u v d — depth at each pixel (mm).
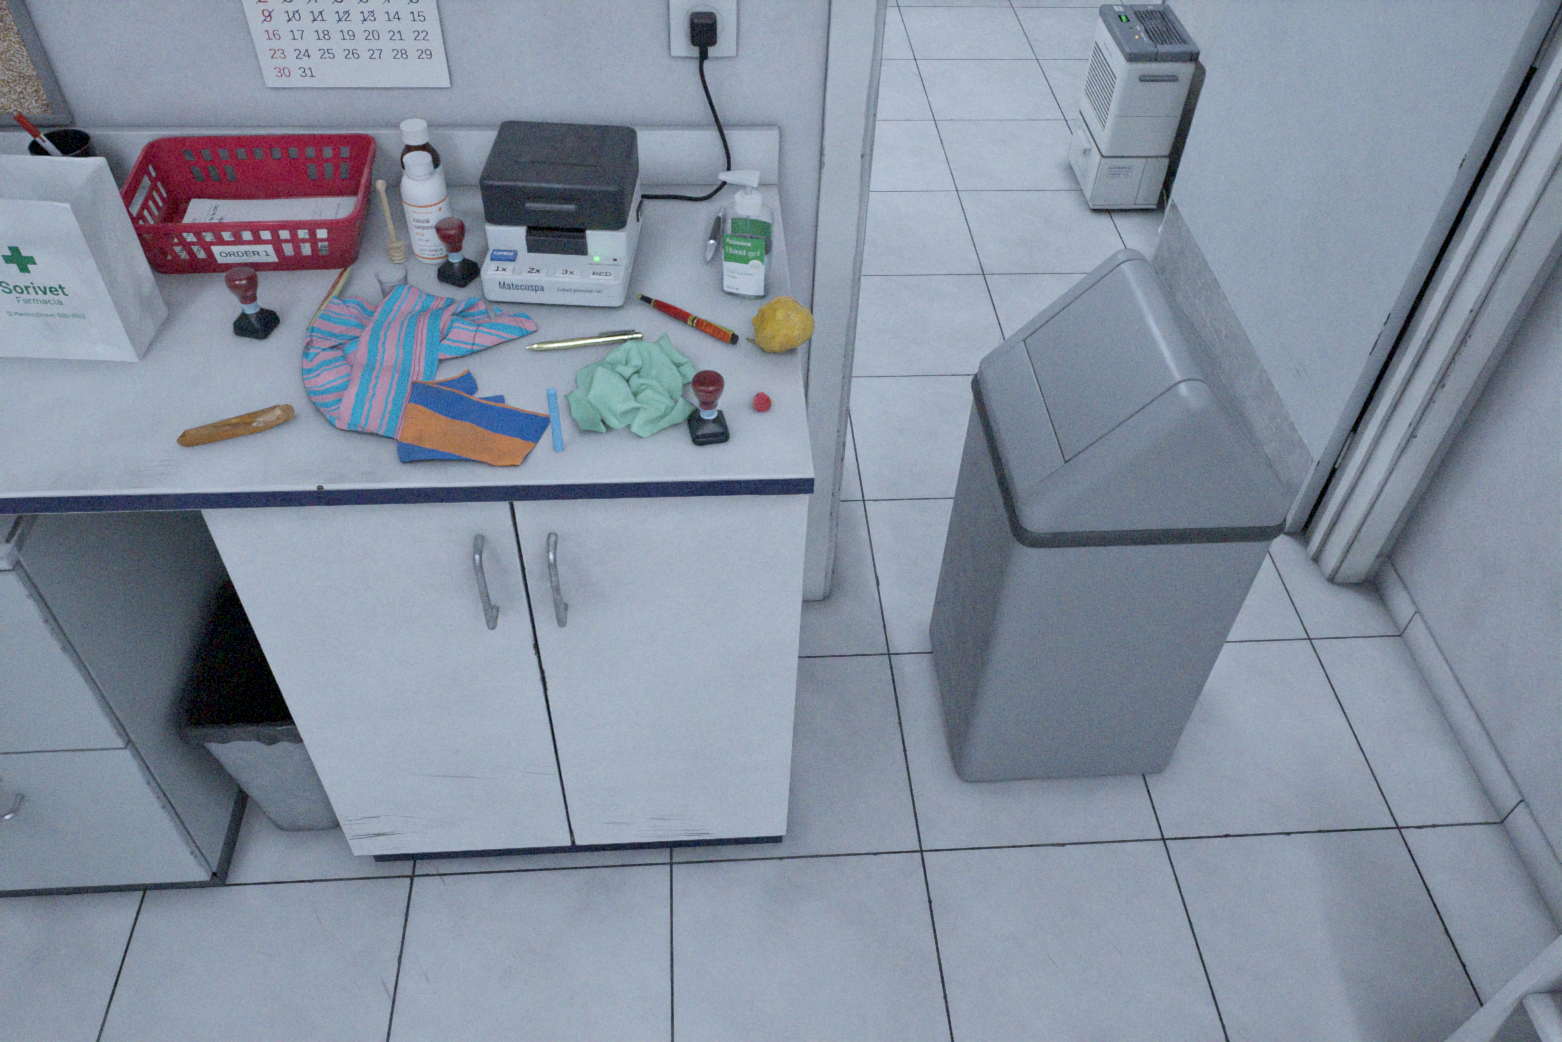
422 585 1392
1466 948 1903
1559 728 1927
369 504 1264
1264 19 2538
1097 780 2090
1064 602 1731
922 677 2229
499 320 1411
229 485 1241
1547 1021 1399
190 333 1409
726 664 1541
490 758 1653
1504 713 2058
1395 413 2179
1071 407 1629
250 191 1603
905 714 2171
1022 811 2043
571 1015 1778
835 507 2180
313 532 1318
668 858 1958
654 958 1843
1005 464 1691
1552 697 1941
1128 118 3160
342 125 1595
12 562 1332
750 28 1542
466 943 1848
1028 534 1622
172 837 1751
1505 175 1851
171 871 1819
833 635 2290
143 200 1506
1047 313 1756
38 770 1609
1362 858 2005
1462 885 1978
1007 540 1693
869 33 1546
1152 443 1517
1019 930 1896
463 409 1324
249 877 1909
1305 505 2458
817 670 2231
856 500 2543
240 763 1779
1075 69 3965
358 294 1473
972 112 3736
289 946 1834
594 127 1502
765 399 1340
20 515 1364
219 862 1878
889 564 2421
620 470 1277
